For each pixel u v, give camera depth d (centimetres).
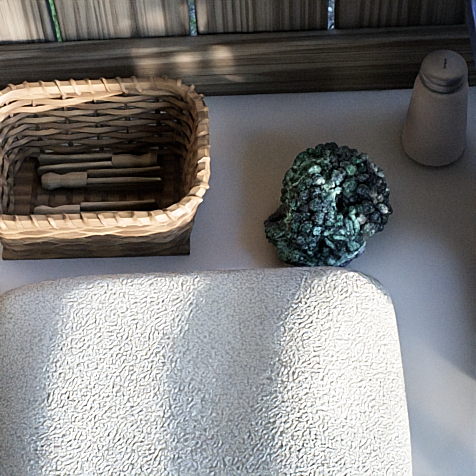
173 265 102.4
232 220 104.5
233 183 106.8
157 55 108.5
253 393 87.2
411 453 90.0
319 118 110.0
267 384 87.2
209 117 111.5
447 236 100.9
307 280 92.1
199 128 99.9
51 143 108.7
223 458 85.1
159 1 105.4
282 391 86.5
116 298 94.3
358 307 91.0
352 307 90.8
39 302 95.6
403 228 101.9
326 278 92.1
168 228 97.5
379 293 93.1
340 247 98.5
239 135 109.9
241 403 87.1
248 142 109.3
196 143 99.4
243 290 92.9
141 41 108.6
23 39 110.1
